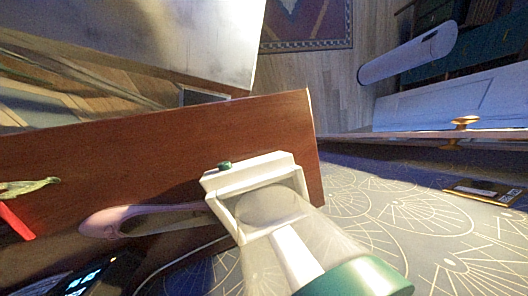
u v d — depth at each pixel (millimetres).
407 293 77
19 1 124
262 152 263
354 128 1650
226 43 187
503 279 186
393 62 1101
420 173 473
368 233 295
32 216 178
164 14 158
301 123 271
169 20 161
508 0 989
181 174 225
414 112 1316
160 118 189
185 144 211
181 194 236
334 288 66
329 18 1101
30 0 126
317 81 1264
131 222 218
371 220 327
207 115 208
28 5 126
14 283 197
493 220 265
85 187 186
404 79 1466
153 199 223
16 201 167
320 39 1135
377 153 748
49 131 157
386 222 312
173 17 161
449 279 197
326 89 1326
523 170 378
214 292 248
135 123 181
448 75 1216
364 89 1491
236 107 218
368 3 1175
